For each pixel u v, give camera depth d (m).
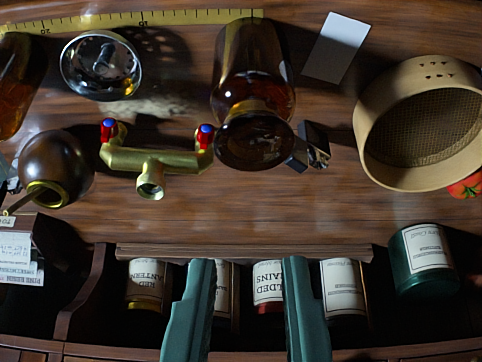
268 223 0.635
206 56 0.415
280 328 0.667
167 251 0.674
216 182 0.564
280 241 0.673
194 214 0.620
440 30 0.378
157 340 0.709
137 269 0.662
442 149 0.507
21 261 0.611
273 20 0.382
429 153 0.513
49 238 0.664
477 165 0.460
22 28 0.382
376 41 0.394
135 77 0.412
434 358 0.467
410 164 0.510
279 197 0.586
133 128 0.491
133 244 0.681
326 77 0.430
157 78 0.436
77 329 0.533
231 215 0.620
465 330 0.700
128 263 0.686
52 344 0.485
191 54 0.413
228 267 0.668
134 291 0.639
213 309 0.186
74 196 0.466
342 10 0.370
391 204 0.596
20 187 0.498
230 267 0.671
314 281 0.668
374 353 0.477
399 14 0.369
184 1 0.368
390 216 0.619
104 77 0.418
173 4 0.370
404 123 0.476
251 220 0.629
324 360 0.137
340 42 0.396
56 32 0.388
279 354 0.481
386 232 0.652
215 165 0.538
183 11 0.375
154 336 0.714
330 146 0.509
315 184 0.564
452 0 0.361
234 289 0.649
